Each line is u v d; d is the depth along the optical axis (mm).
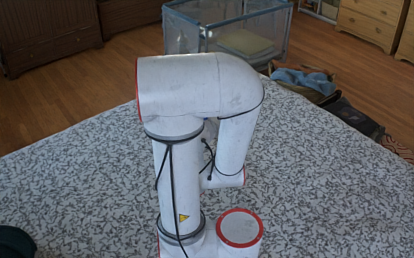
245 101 613
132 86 3244
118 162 1314
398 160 1315
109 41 4036
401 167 1282
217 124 1015
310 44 3995
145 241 1050
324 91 2727
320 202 1166
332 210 1137
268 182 1240
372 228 1066
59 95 3142
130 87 3231
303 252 1014
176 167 669
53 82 3327
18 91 3214
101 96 3118
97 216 1107
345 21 4180
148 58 596
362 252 1006
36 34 3324
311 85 2717
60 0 3302
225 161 846
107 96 3117
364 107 3010
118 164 1306
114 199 1171
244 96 605
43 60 3518
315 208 1145
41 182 1222
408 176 1247
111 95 3129
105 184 1231
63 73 3462
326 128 1476
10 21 3075
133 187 1214
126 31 4258
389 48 3835
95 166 1295
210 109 603
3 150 2549
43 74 3459
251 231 821
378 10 3743
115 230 1073
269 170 1289
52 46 3503
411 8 3385
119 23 4035
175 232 765
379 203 1150
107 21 3920
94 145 1388
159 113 595
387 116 2911
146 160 1325
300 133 1449
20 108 2988
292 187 1223
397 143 1895
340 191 1201
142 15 4177
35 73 3482
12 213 1112
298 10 4851
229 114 635
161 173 688
